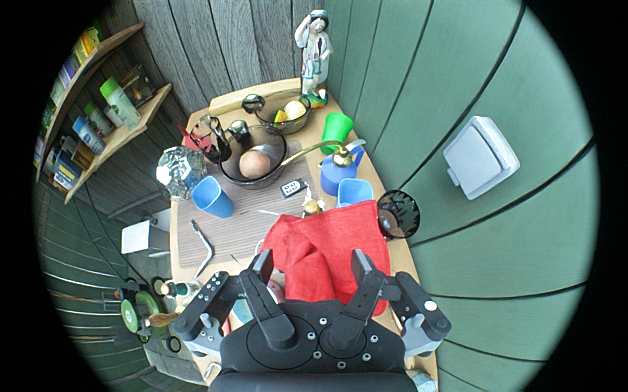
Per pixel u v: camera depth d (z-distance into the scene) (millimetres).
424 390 137
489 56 70
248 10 297
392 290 94
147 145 596
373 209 267
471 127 115
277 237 350
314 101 501
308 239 266
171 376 487
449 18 82
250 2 284
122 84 225
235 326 267
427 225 290
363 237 294
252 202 386
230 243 343
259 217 372
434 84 178
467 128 125
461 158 141
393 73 254
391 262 338
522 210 91
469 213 183
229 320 271
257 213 375
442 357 204
